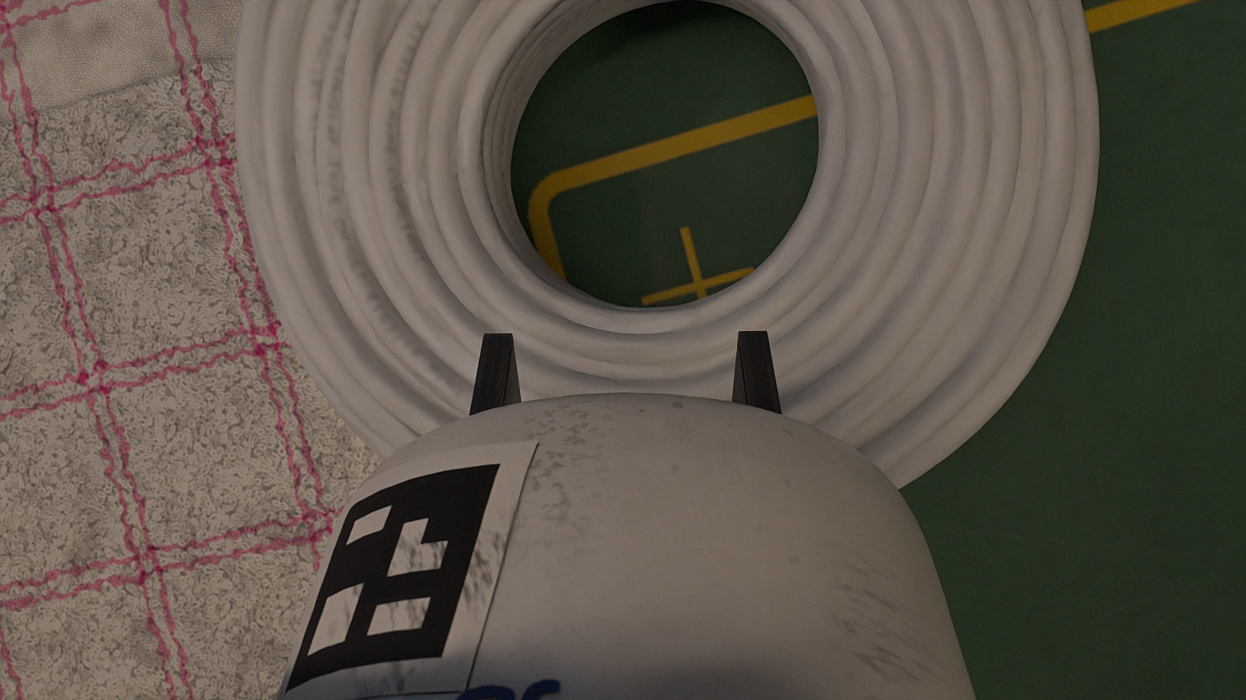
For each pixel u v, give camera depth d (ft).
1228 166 0.669
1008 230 0.523
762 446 0.316
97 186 0.784
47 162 0.790
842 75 0.536
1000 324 0.523
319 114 0.570
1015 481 0.697
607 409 0.325
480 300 0.566
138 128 0.777
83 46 0.781
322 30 0.564
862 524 0.306
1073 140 0.517
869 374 0.526
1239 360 0.672
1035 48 0.517
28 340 0.797
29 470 0.801
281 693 0.297
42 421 0.798
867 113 0.527
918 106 0.518
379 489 0.329
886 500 0.327
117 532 0.791
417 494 0.312
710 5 0.718
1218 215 0.671
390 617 0.276
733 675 0.246
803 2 0.537
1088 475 0.690
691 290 0.726
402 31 0.559
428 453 0.330
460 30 0.563
